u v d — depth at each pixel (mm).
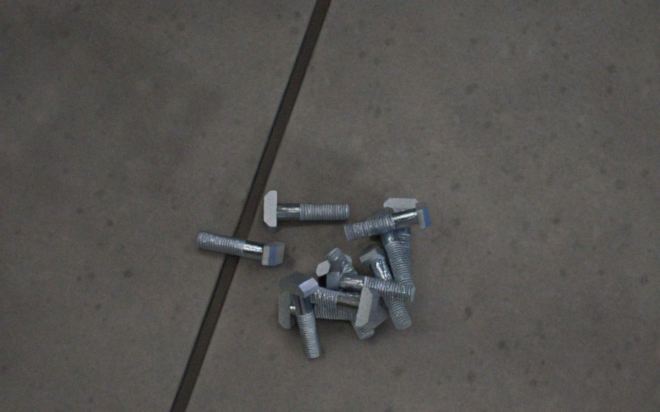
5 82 1192
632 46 1202
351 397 1122
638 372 1128
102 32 1205
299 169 1172
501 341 1134
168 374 1127
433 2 1212
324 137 1180
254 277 1148
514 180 1170
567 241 1156
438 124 1183
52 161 1174
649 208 1164
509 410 1120
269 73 1195
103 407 1120
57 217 1161
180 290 1145
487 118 1185
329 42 1202
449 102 1188
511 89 1191
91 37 1203
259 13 1209
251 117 1184
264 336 1135
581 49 1201
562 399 1122
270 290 1145
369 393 1123
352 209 1163
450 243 1156
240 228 1164
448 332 1136
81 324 1137
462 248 1155
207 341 1139
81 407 1119
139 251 1153
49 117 1184
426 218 1121
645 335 1136
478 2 1213
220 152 1176
